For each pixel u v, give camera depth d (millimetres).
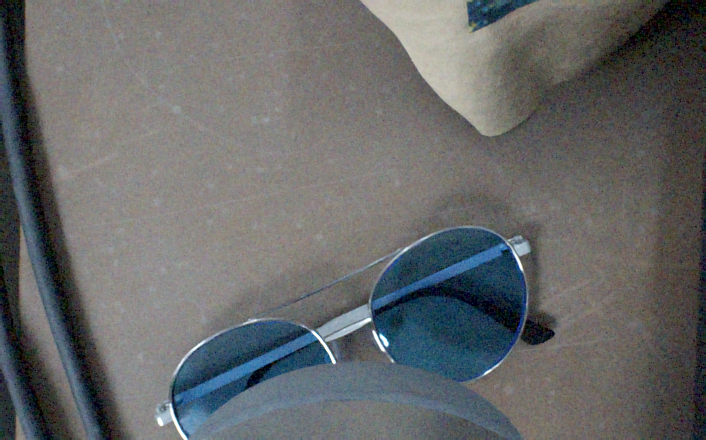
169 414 209
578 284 229
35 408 210
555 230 228
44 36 214
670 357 232
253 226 220
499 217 226
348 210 222
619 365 230
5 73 208
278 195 221
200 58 218
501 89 208
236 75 219
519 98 215
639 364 231
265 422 73
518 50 201
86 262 217
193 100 218
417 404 78
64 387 217
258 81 219
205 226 219
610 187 229
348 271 223
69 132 215
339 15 221
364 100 222
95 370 218
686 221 231
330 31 221
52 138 215
